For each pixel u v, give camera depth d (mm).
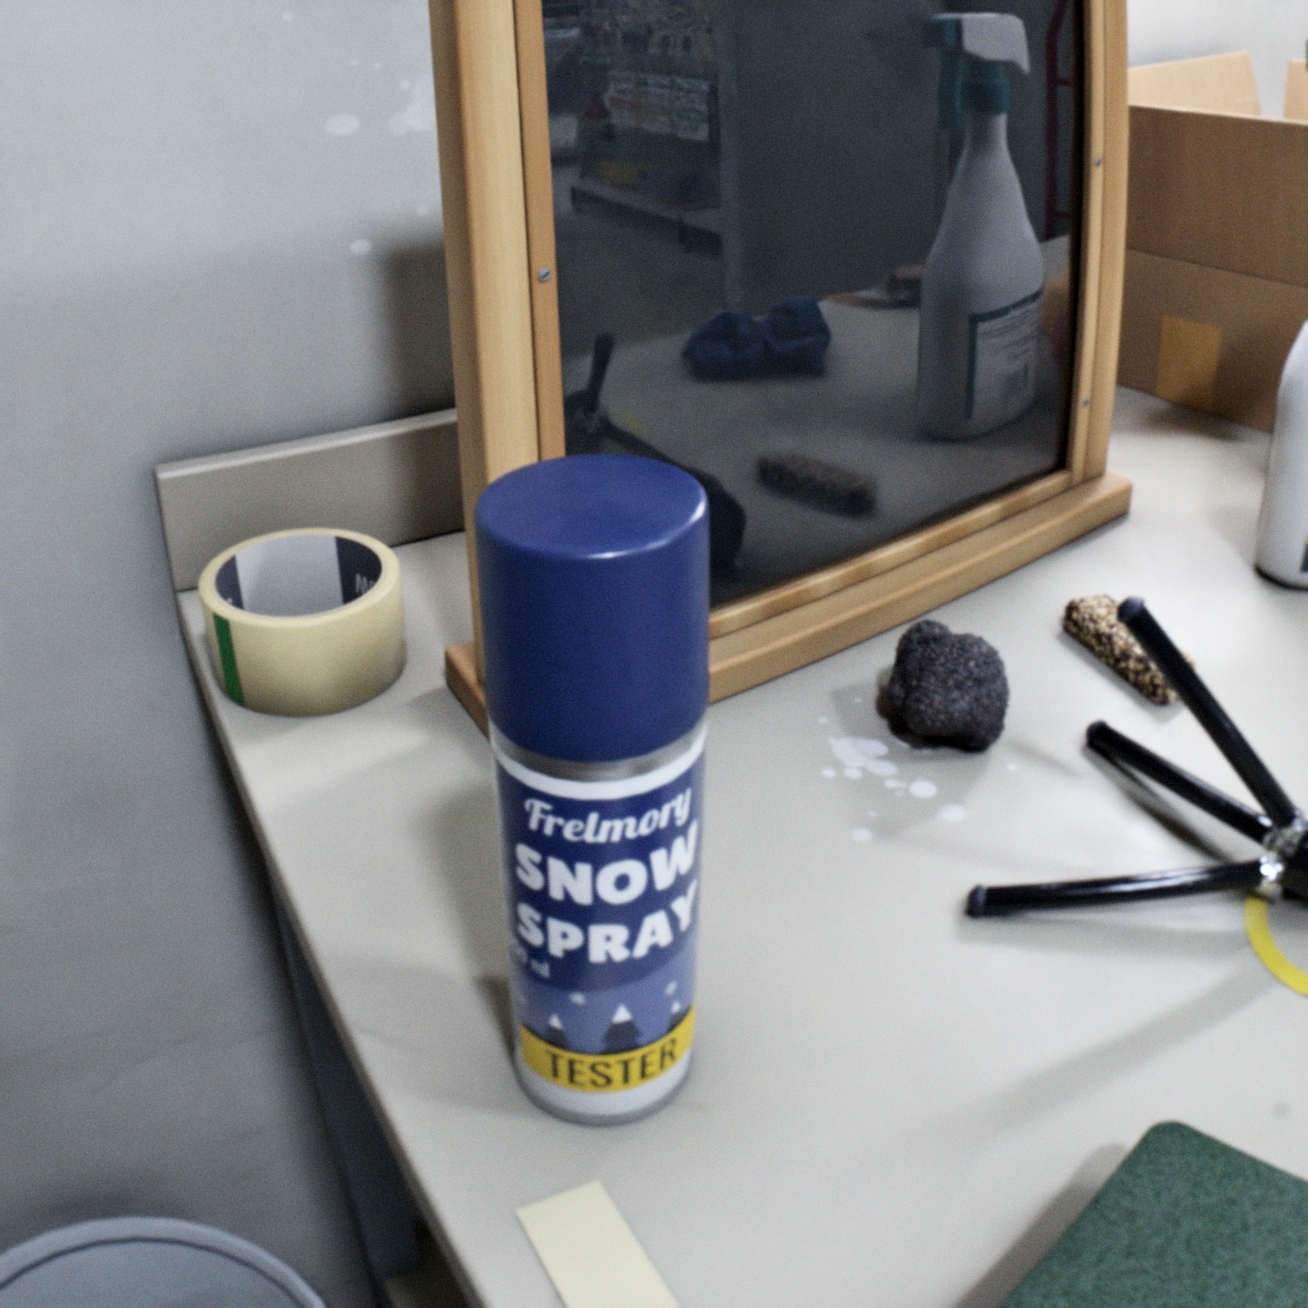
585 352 448
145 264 564
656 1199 214
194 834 598
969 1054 245
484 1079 261
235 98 575
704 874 343
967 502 550
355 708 460
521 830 236
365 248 608
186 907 599
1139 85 815
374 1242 609
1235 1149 165
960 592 498
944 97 513
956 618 483
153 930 592
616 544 221
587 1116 241
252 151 581
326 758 425
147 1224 553
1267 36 940
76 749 567
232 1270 543
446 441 616
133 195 559
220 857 605
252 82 577
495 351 407
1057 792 352
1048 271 556
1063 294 563
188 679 590
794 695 444
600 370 452
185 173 568
